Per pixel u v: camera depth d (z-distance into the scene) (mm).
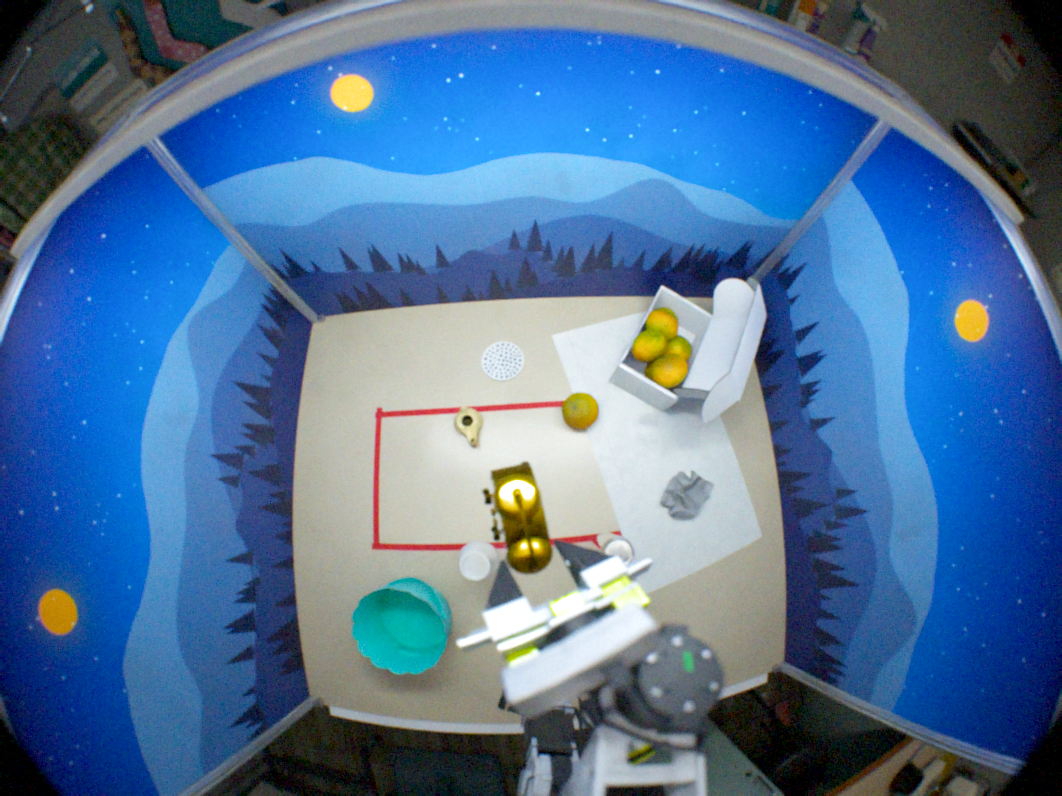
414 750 1032
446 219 598
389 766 996
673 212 595
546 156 477
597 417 745
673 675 159
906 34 348
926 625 256
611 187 541
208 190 400
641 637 155
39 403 152
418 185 511
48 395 166
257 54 99
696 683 154
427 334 855
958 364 272
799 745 642
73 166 456
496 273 775
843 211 459
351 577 673
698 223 619
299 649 594
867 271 436
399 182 499
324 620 635
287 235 561
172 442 386
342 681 586
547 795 232
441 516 724
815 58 110
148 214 302
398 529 712
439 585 676
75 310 203
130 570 253
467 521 721
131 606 232
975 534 217
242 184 416
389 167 465
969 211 202
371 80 317
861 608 412
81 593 159
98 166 98
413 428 782
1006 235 148
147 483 323
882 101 108
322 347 844
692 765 131
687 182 519
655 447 773
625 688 134
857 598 430
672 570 687
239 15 428
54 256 155
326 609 644
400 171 477
